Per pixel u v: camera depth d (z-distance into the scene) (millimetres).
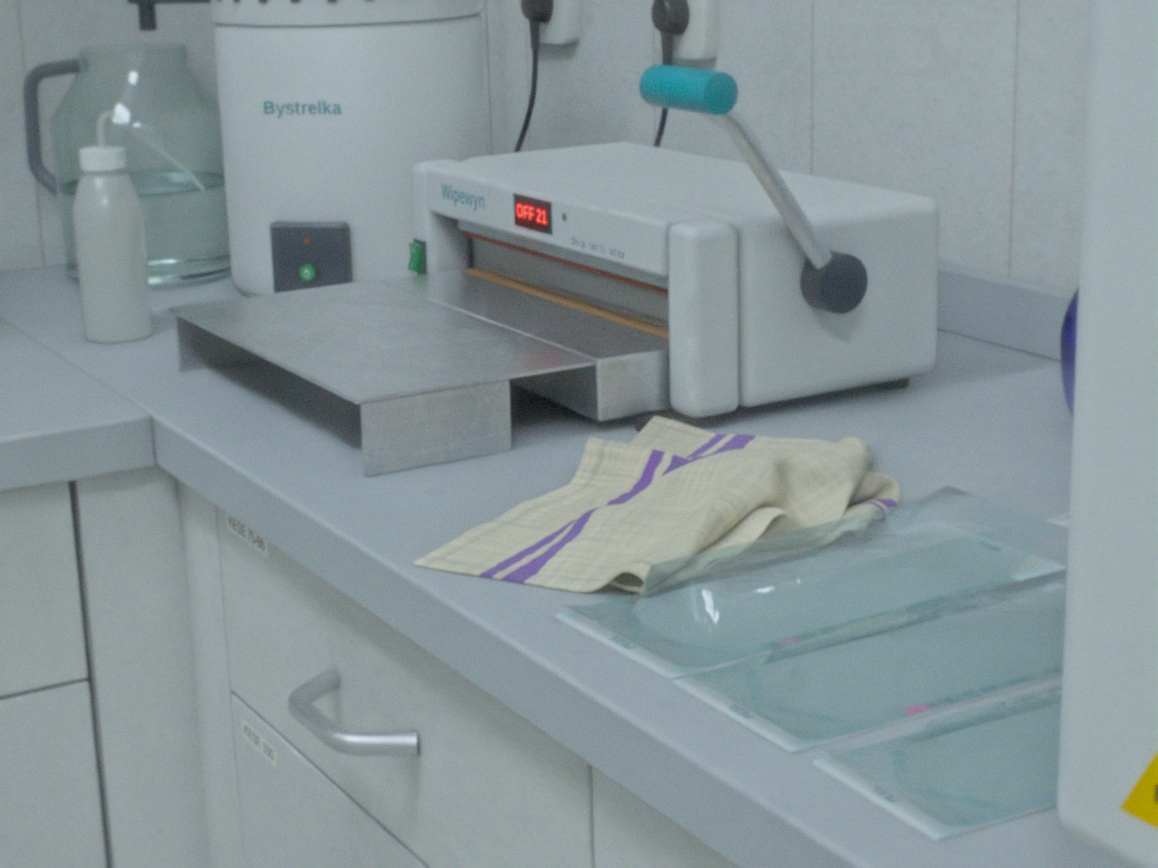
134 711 1451
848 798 782
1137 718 634
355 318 1437
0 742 1405
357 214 1699
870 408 1350
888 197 1364
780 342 1319
